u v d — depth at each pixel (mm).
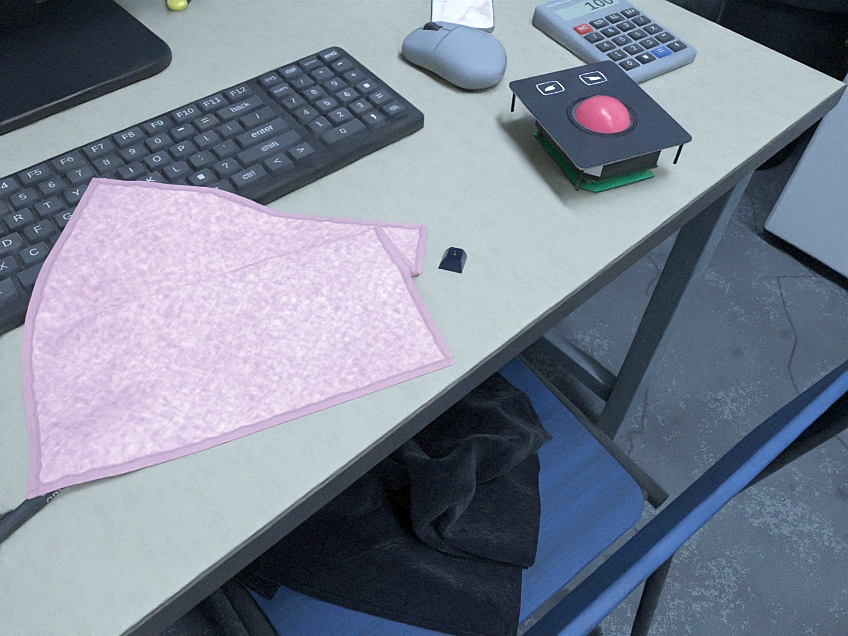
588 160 532
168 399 433
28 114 603
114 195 522
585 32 699
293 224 539
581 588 454
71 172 536
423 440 759
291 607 651
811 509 1207
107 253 491
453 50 642
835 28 1462
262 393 442
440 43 649
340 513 692
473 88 652
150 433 416
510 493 711
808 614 1097
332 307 487
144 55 662
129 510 393
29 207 518
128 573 371
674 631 1076
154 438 416
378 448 428
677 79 682
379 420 434
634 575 343
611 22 713
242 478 407
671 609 1096
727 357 1408
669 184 583
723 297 1509
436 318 486
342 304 488
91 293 485
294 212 549
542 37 724
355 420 433
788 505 1211
